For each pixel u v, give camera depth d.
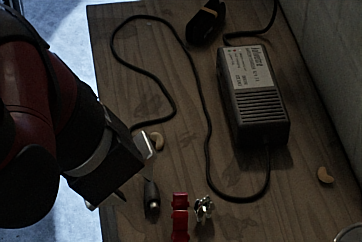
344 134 1.144
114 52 1.288
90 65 2.698
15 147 0.580
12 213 0.611
